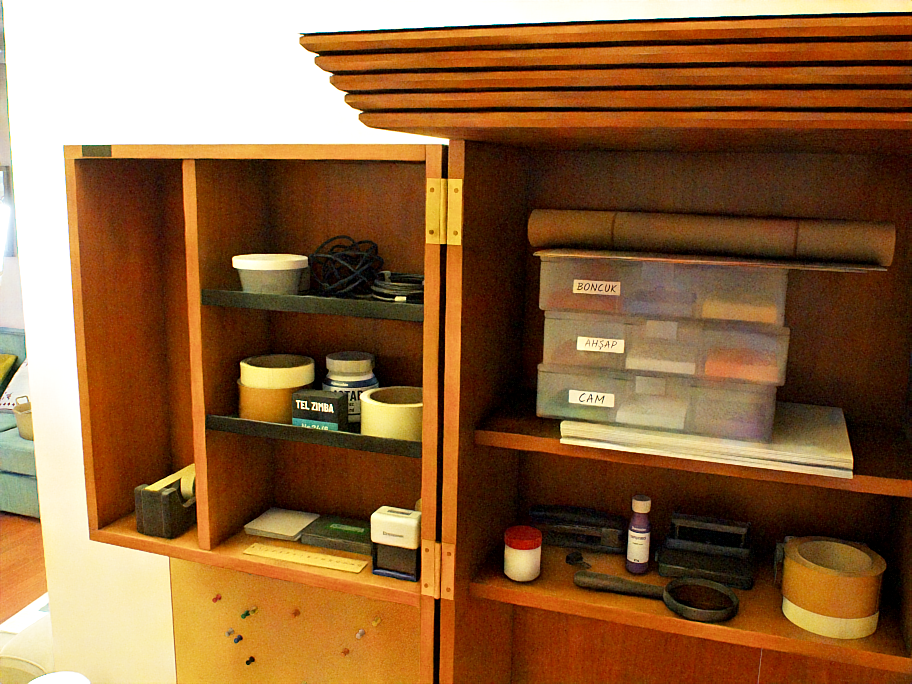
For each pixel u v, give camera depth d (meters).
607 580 0.988
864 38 0.541
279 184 1.130
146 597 1.526
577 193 1.101
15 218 5.339
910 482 0.831
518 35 0.607
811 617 0.906
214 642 1.294
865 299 1.007
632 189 1.076
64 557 1.578
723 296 0.920
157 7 1.303
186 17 1.289
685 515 1.021
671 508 1.132
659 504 1.137
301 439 1.007
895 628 0.916
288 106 1.257
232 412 1.102
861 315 1.011
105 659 1.590
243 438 1.132
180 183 1.183
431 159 0.883
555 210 0.942
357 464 1.166
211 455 1.065
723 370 0.885
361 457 1.162
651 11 1.064
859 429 1.006
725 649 1.141
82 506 1.539
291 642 1.244
